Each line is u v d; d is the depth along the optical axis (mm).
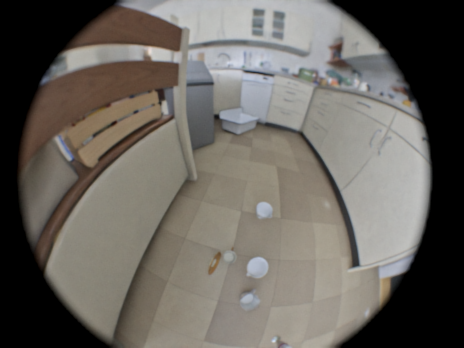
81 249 94
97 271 117
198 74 598
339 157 637
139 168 319
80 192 133
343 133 573
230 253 441
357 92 298
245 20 524
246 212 609
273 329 149
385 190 189
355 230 344
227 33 752
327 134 808
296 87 1016
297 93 1072
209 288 324
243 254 445
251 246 472
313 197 678
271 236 505
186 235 501
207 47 1132
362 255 213
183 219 562
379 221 189
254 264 394
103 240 175
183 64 262
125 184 268
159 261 385
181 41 182
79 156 142
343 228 468
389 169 169
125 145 267
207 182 760
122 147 258
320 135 939
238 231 530
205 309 248
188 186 728
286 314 198
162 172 454
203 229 531
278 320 182
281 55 992
